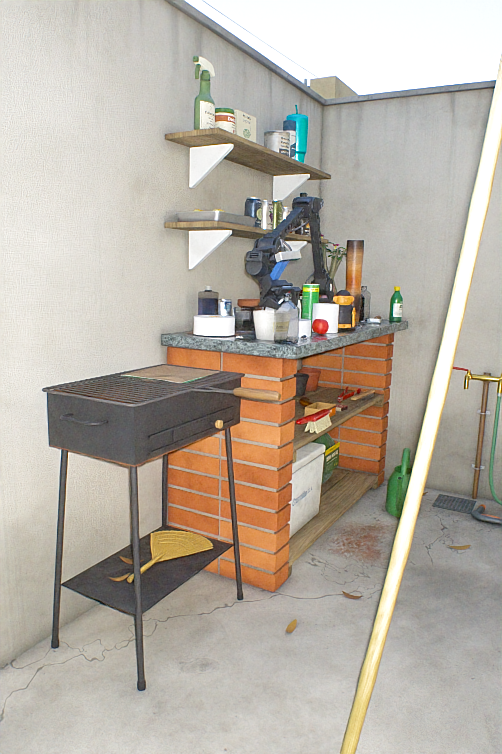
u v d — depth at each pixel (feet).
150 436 4.636
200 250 6.755
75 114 5.115
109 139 5.517
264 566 6.420
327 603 6.242
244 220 6.626
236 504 6.489
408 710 4.670
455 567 7.074
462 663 5.269
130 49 5.611
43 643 5.406
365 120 9.409
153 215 6.215
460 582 6.719
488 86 8.373
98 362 5.736
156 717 4.535
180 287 6.783
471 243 2.959
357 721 3.702
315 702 4.751
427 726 4.495
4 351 4.755
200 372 5.787
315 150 9.629
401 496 8.098
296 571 6.914
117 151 5.630
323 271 7.865
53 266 5.106
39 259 4.963
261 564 6.436
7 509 4.948
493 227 8.691
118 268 5.836
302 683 4.979
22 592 5.182
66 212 5.163
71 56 4.991
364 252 9.744
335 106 9.620
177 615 5.948
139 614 4.768
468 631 5.765
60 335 5.267
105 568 5.580
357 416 9.675
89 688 4.833
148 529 6.748
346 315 7.442
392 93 9.069
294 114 8.094
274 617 5.961
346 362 9.632
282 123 8.519
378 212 9.528
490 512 8.780
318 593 6.439
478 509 8.637
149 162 6.059
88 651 5.320
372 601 6.296
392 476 8.695
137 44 5.687
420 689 4.921
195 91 6.603
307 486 7.542
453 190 8.898
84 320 5.508
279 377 5.988
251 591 6.449
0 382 4.753
